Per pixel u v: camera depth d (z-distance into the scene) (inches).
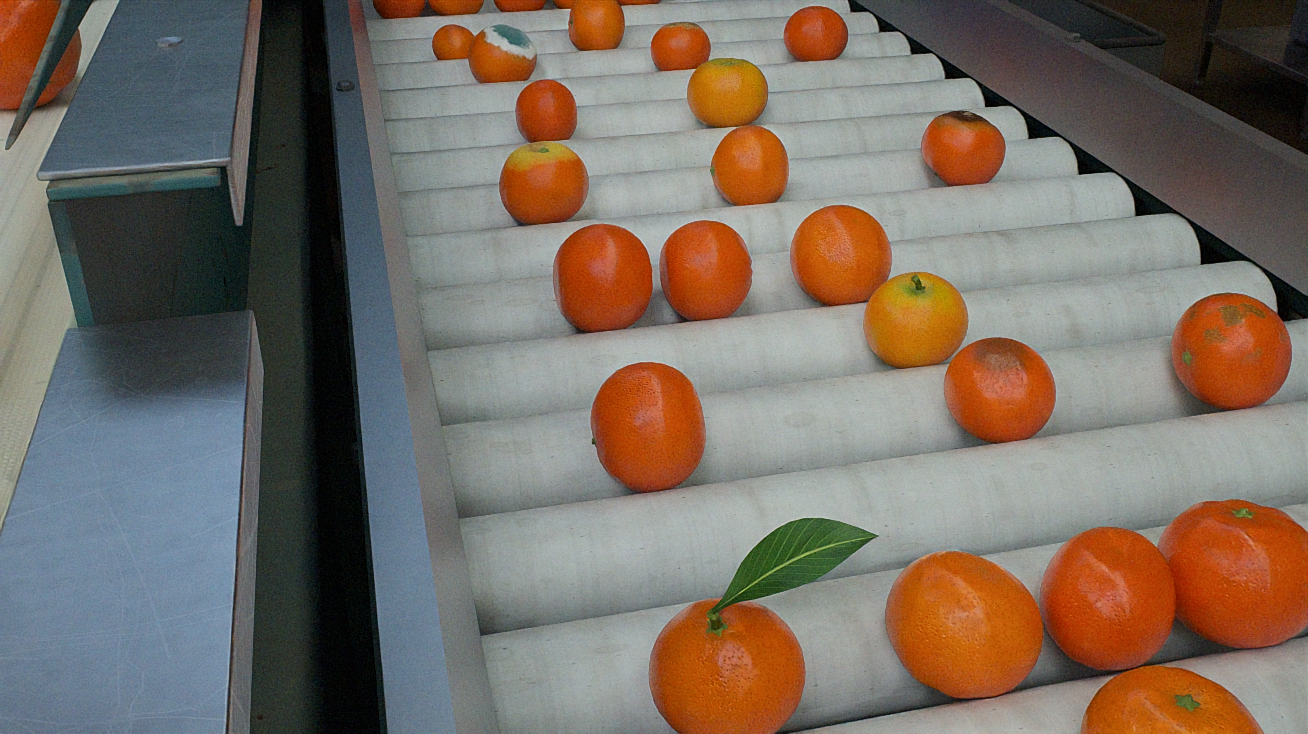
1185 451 23.06
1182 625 19.98
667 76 42.30
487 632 20.41
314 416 24.03
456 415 25.20
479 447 22.95
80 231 12.40
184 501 9.86
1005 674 17.31
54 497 9.89
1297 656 18.24
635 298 26.47
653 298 28.71
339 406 55.87
